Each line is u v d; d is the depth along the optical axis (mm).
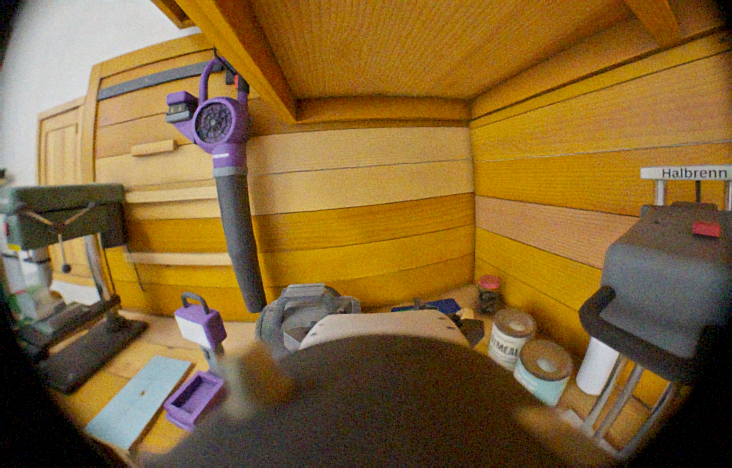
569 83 329
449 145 724
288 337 119
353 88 550
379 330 95
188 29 554
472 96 651
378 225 673
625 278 66
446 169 721
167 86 531
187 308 328
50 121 388
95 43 444
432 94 631
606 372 171
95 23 433
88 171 441
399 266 686
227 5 148
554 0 189
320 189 639
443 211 718
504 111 550
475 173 730
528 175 486
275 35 280
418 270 699
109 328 316
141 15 498
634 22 158
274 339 389
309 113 583
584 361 220
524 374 236
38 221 179
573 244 347
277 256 610
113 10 455
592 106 287
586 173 319
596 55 244
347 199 654
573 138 343
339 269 647
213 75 568
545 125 415
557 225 394
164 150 515
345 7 242
